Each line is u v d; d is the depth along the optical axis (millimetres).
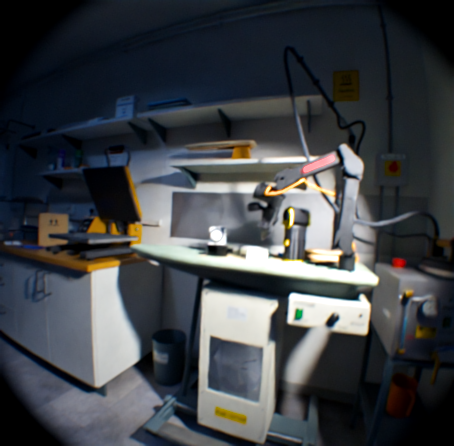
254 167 1388
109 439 970
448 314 694
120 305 1365
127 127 1735
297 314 836
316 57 1384
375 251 1292
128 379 1456
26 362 1426
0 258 1518
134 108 1682
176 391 1393
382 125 1272
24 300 1406
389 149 1243
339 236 832
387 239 1271
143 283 1550
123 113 1690
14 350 1526
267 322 934
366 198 1306
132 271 1449
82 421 1046
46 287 1317
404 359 754
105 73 1970
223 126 1593
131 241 1648
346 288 820
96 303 1201
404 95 1225
